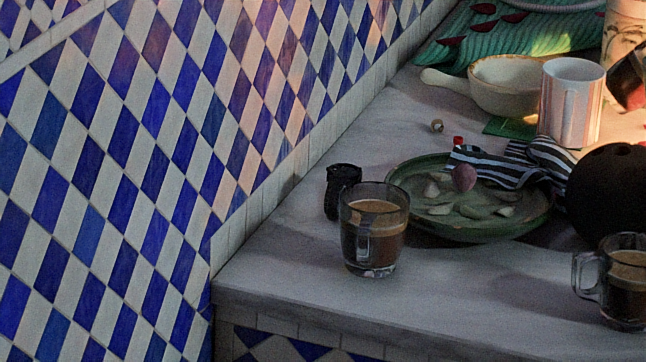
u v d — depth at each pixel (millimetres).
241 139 1983
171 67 1756
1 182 1464
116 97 1649
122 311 1756
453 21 2684
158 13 1702
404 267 2015
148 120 1728
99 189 1649
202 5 1804
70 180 1587
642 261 1908
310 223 2104
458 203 2089
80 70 1564
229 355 2020
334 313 1927
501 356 1868
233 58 1912
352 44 2306
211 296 1979
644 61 2255
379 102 2432
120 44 1635
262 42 1989
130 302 1770
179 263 1875
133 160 1711
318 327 1942
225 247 2000
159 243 1812
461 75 2528
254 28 1955
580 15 2687
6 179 1472
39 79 1497
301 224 2101
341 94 2304
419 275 2000
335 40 2238
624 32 2491
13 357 1547
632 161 2015
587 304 1955
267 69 2019
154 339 1850
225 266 2003
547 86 2299
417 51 2604
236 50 1917
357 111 2384
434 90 2476
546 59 2594
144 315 1811
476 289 1976
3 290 1504
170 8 1726
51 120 1530
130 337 1787
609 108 2441
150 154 1748
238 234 2033
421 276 1998
